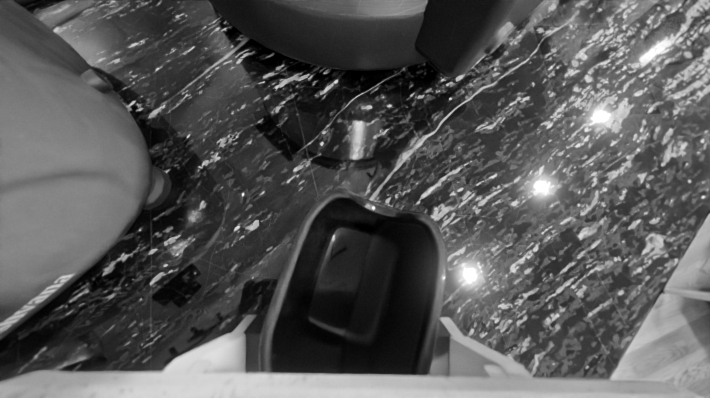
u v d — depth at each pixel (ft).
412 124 0.601
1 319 0.364
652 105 0.645
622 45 0.692
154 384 0.199
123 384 0.199
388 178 0.563
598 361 0.486
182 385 0.198
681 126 0.633
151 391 0.192
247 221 0.525
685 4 0.742
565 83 0.651
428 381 0.207
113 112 0.441
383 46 0.503
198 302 0.482
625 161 0.601
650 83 0.663
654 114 0.639
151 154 0.553
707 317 3.407
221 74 0.613
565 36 0.692
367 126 0.595
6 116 0.291
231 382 0.203
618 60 0.678
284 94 0.607
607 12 0.721
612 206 0.570
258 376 0.211
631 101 0.646
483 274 0.519
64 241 0.358
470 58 0.449
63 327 0.462
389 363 0.357
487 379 0.212
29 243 0.325
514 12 0.399
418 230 0.364
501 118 0.616
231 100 0.596
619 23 0.712
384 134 0.591
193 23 0.648
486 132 0.605
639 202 0.575
